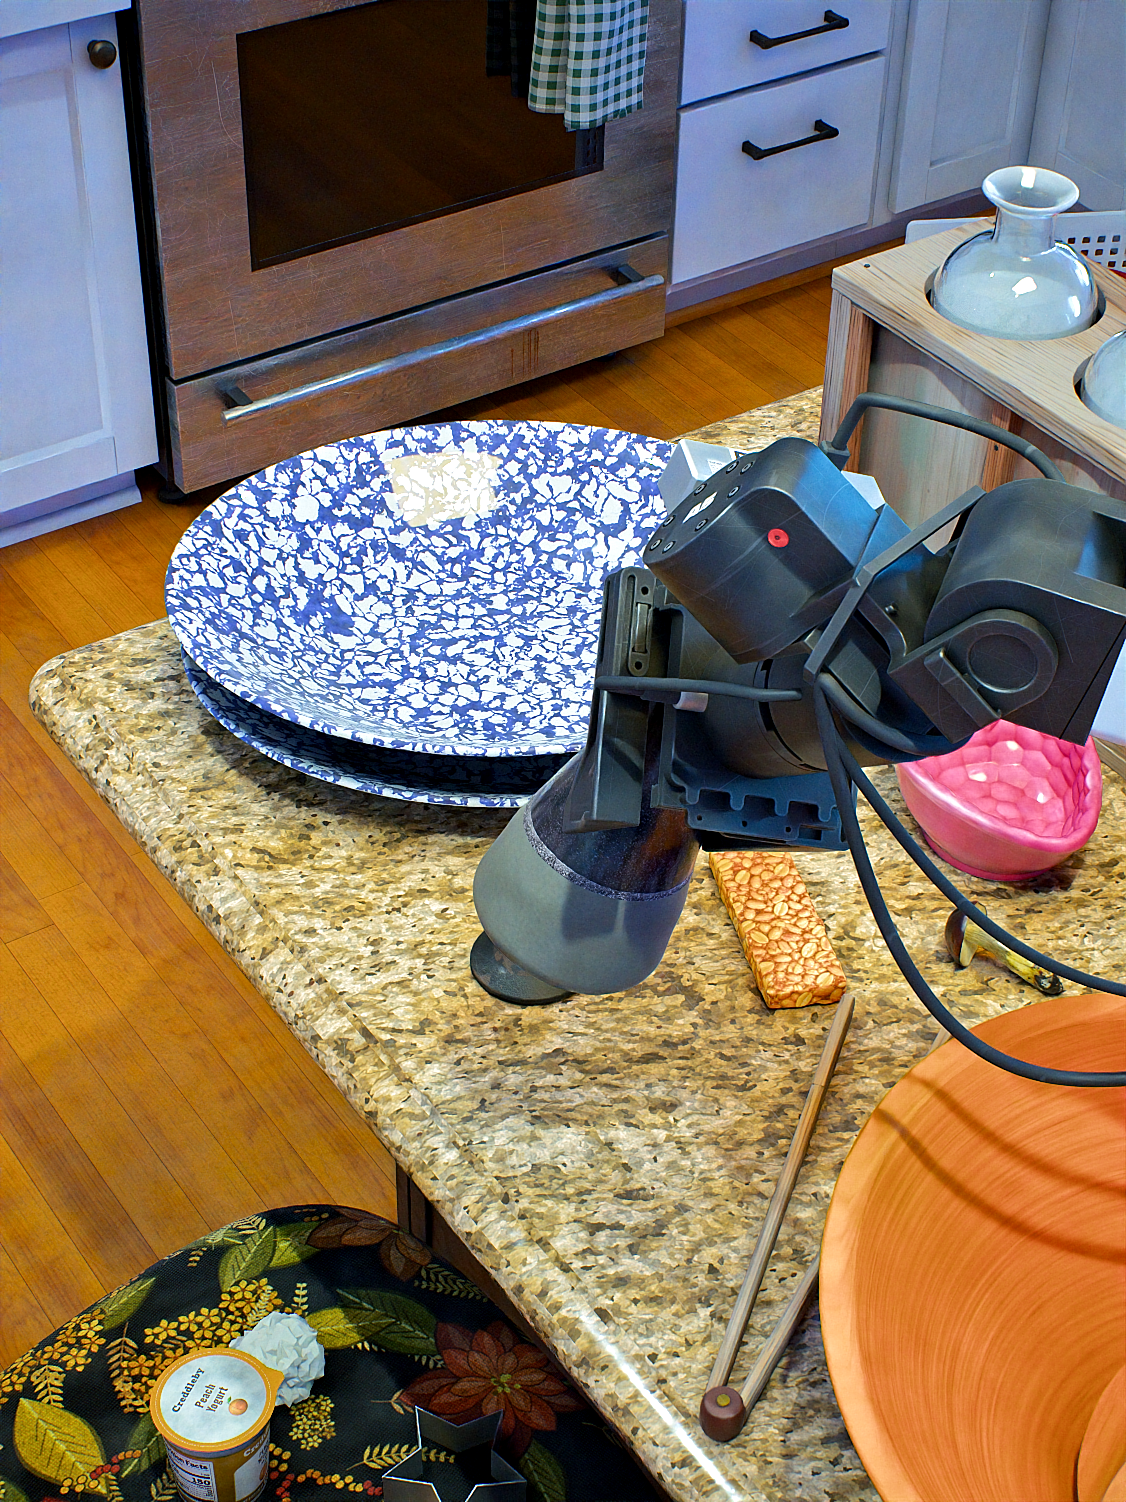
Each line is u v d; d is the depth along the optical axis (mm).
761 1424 1093
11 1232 2334
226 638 1428
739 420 1739
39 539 3218
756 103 3417
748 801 986
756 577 868
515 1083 1247
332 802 1413
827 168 3563
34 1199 2365
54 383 3022
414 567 1550
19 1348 2232
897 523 890
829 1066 1236
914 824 1407
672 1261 1162
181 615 1418
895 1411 963
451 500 1568
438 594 1539
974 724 855
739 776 979
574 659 1490
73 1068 2498
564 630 1512
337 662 1481
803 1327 1134
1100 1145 1101
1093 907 1356
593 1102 1239
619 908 1064
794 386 3549
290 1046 2527
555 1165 1206
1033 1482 1039
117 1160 2405
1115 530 862
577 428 1579
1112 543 860
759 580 868
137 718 1468
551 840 1065
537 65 3086
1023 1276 1081
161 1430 1350
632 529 1556
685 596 883
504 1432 1441
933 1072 1057
